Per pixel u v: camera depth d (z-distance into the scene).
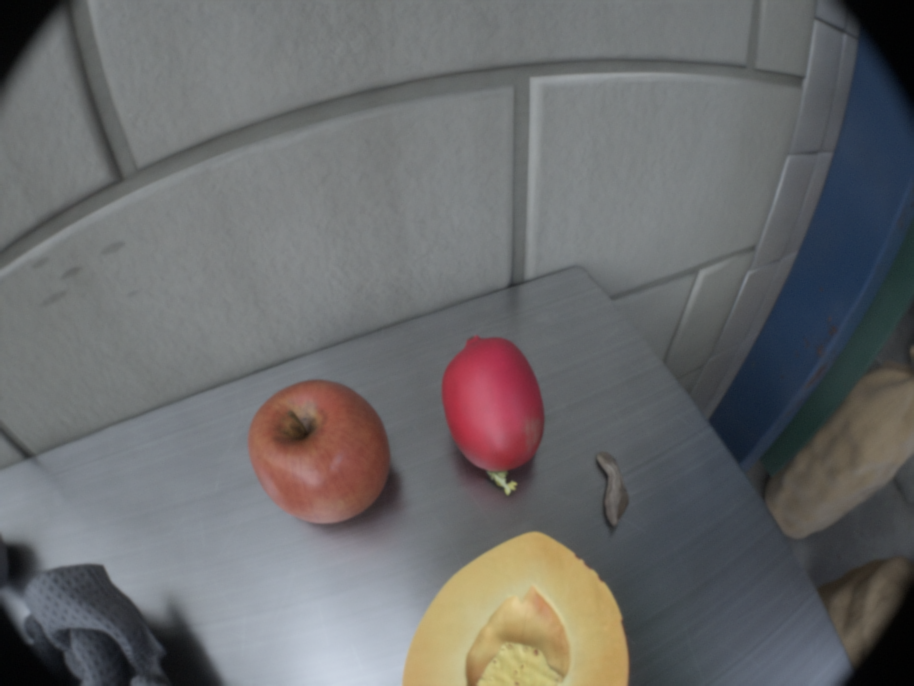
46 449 0.245
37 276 0.171
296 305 0.264
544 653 0.140
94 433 0.249
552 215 0.290
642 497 0.212
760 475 1.052
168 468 0.233
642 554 0.193
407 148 0.222
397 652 0.171
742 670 0.143
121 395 0.249
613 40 0.211
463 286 0.306
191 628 0.173
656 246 0.353
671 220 0.338
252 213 0.213
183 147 0.174
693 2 0.201
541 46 0.203
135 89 0.142
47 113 0.123
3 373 0.190
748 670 0.142
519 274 0.323
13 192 0.135
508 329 0.288
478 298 0.307
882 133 0.198
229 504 0.220
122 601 0.149
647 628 0.169
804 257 0.331
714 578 0.178
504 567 0.162
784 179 0.359
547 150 0.253
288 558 0.201
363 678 0.163
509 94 0.219
